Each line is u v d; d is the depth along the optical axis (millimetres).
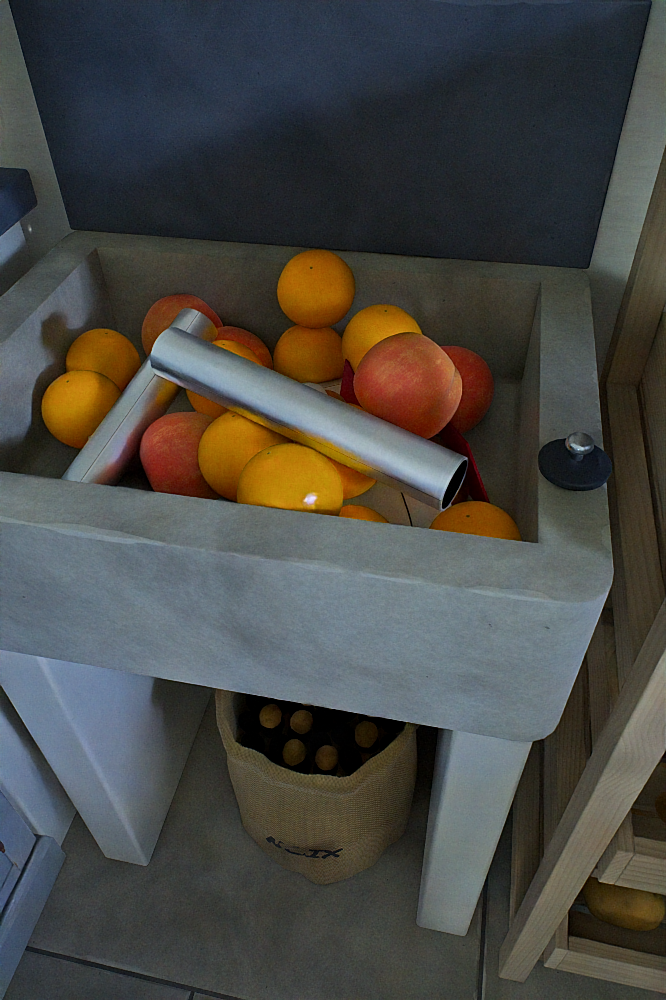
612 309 756
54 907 1054
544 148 649
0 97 735
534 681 487
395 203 709
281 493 492
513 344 752
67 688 774
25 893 1000
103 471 609
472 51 610
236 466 547
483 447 706
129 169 740
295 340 722
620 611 582
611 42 586
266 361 717
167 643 549
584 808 618
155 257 768
